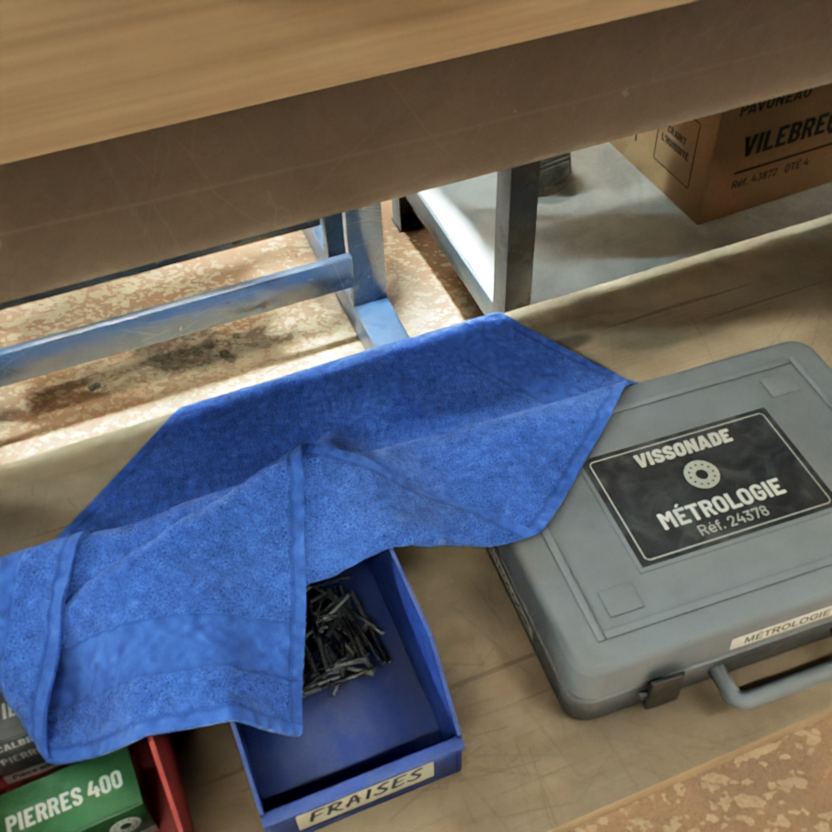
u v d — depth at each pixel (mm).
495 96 208
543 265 1276
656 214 1339
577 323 1082
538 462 843
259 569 742
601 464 844
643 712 777
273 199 205
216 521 748
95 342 1196
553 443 856
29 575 734
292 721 698
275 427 990
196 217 201
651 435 865
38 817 686
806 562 771
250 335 1384
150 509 926
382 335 1300
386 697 790
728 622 738
